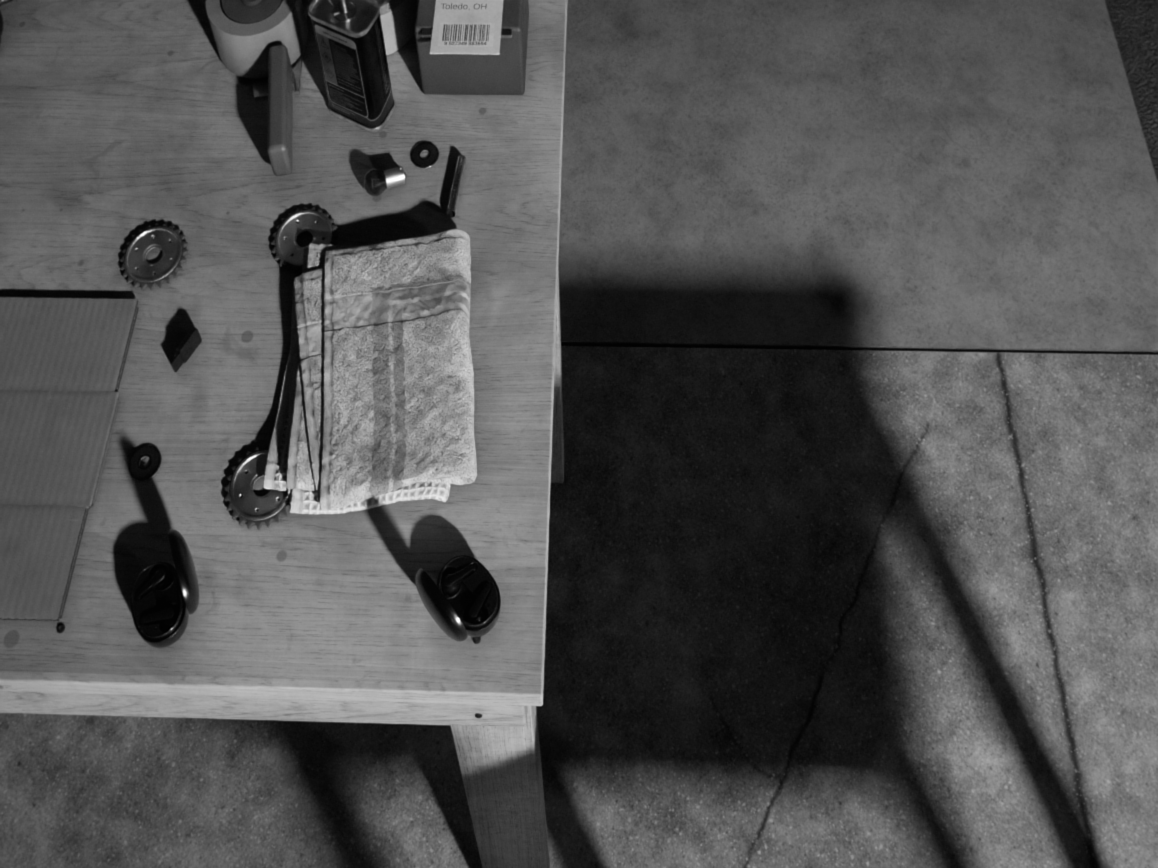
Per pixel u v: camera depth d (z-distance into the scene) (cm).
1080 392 200.4
